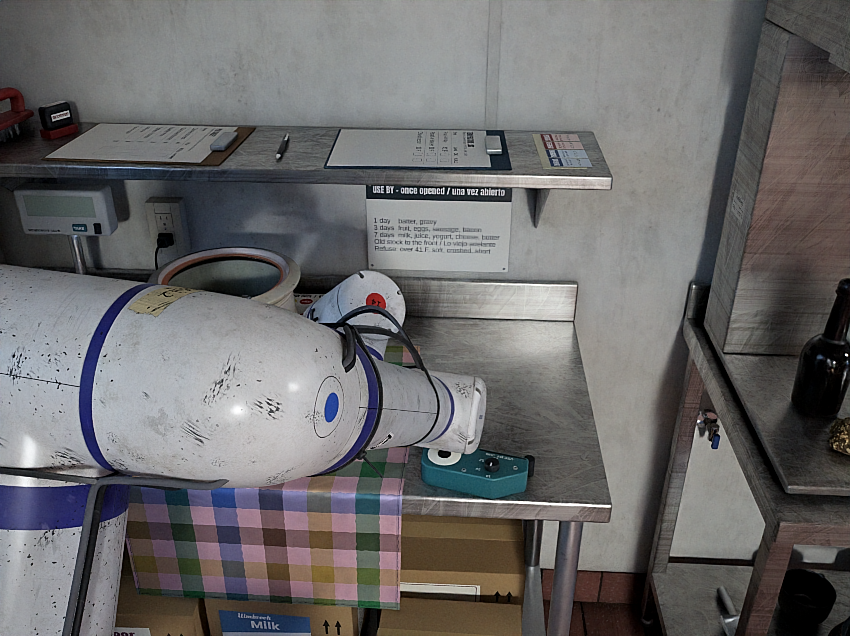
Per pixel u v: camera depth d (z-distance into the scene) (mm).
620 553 2094
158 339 448
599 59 1496
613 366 1819
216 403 436
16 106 1534
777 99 1304
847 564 2065
